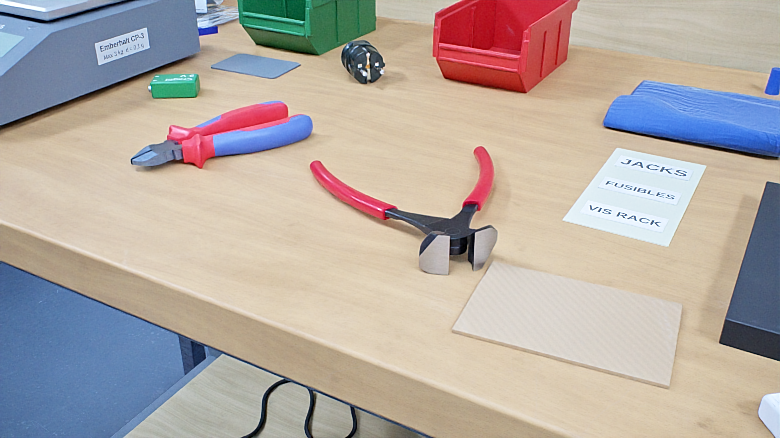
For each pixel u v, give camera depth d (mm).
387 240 532
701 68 871
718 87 814
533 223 554
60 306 1992
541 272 491
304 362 449
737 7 863
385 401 428
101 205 575
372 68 812
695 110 738
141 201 581
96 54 762
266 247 523
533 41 774
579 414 383
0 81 678
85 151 662
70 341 1865
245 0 908
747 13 860
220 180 613
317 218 559
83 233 538
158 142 679
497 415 389
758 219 523
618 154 659
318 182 611
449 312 458
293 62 877
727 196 592
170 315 496
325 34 907
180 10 847
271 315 454
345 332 440
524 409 386
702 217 563
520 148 671
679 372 411
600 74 850
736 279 490
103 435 1593
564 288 475
